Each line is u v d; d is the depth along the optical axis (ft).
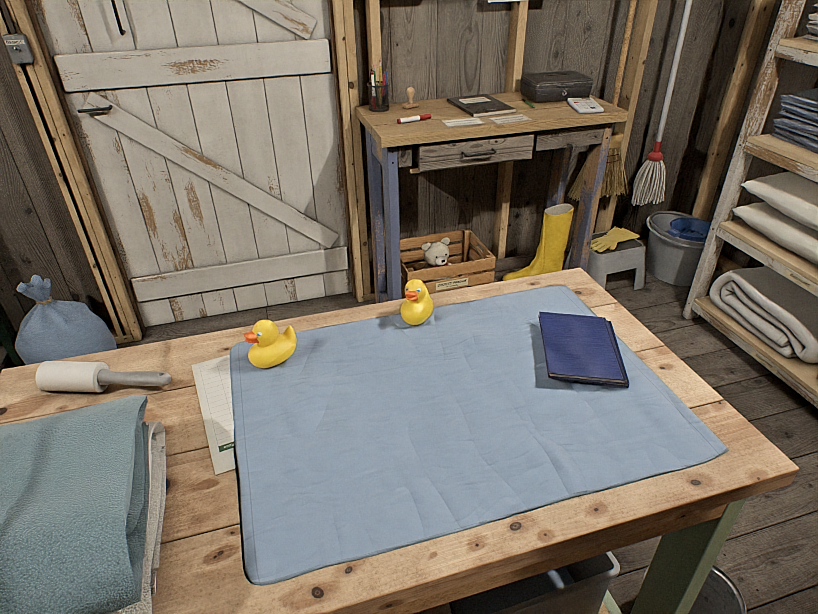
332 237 8.624
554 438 2.868
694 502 2.601
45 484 2.225
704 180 9.829
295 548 2.403
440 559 2.362
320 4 6.924
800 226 6.841
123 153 7.188
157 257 8.049
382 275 8.537
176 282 8.270
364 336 3.624
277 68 7.112
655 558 3.657
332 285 9.157
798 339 7.070
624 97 8.734
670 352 3.471
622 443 2.865
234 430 2.965
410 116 7.015
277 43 6.959
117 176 7.310
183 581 2.294
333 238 8.638
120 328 8.184
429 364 3.390
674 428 2.941
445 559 2.362
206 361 3.439
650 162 8.794
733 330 7.841
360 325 3.726
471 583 2.600
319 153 7.922
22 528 2.006
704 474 2.709
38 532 1.992
